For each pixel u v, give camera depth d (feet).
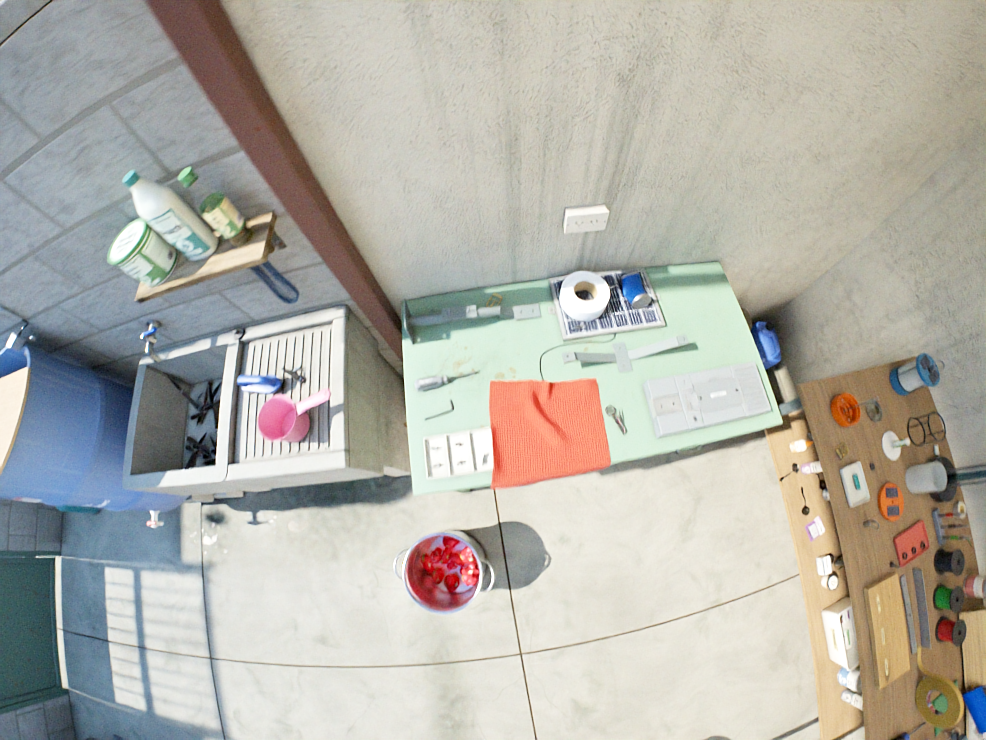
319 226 2.279
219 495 5.032
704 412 3.253
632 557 5.169
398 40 1.482
